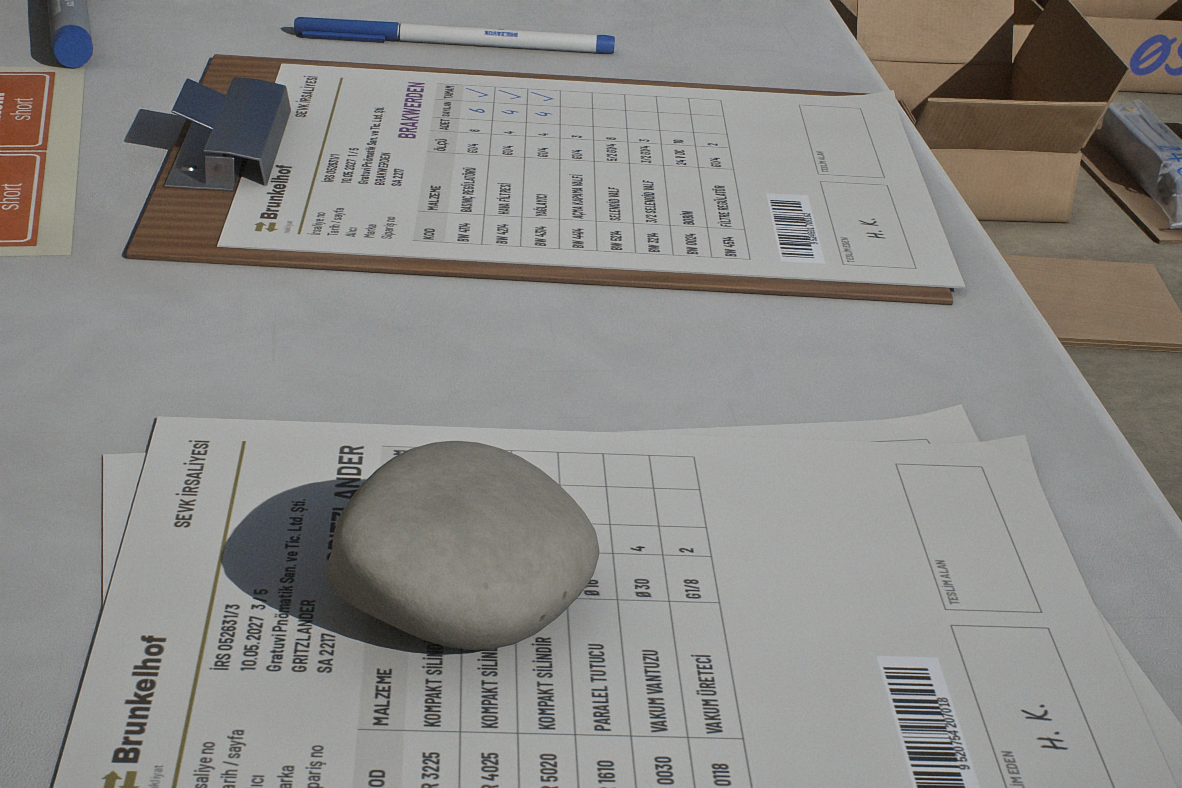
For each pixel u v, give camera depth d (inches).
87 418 27.36
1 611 23.44
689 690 22.92
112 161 34.93
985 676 23.53
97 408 27.61
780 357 30.26
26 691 22.20
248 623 23.46
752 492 26.74
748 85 40.33
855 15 124.61
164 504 25.54
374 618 23.71
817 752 22.11
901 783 21.74
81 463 26.35
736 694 22.91
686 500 26.45
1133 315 99.22
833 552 25.61
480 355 29.68
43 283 30.74
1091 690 23.43
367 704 22.31
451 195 34.28
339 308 30.68
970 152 107.19
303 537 25.10
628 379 29.34
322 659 22.96
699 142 37.11
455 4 43.46
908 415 28.97
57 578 24.08
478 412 28.21
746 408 28.82
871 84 40.86
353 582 22.52
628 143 36.84
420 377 28.97
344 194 34.02
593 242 33.01
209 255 31.70
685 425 28.28
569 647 23.47
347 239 32.48
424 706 22.34
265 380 28.59
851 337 30.99
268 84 36.74
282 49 40.33
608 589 24.55
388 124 36.87
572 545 23.41
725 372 29.73
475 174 35.13
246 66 39.03
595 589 24.54
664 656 23.45
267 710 22.10
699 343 30.48
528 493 23.64
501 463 24.03
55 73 38.31
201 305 30.46
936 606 24.71
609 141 36.86
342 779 21.19
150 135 36.04
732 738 22.22
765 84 40.44
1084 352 96.48
